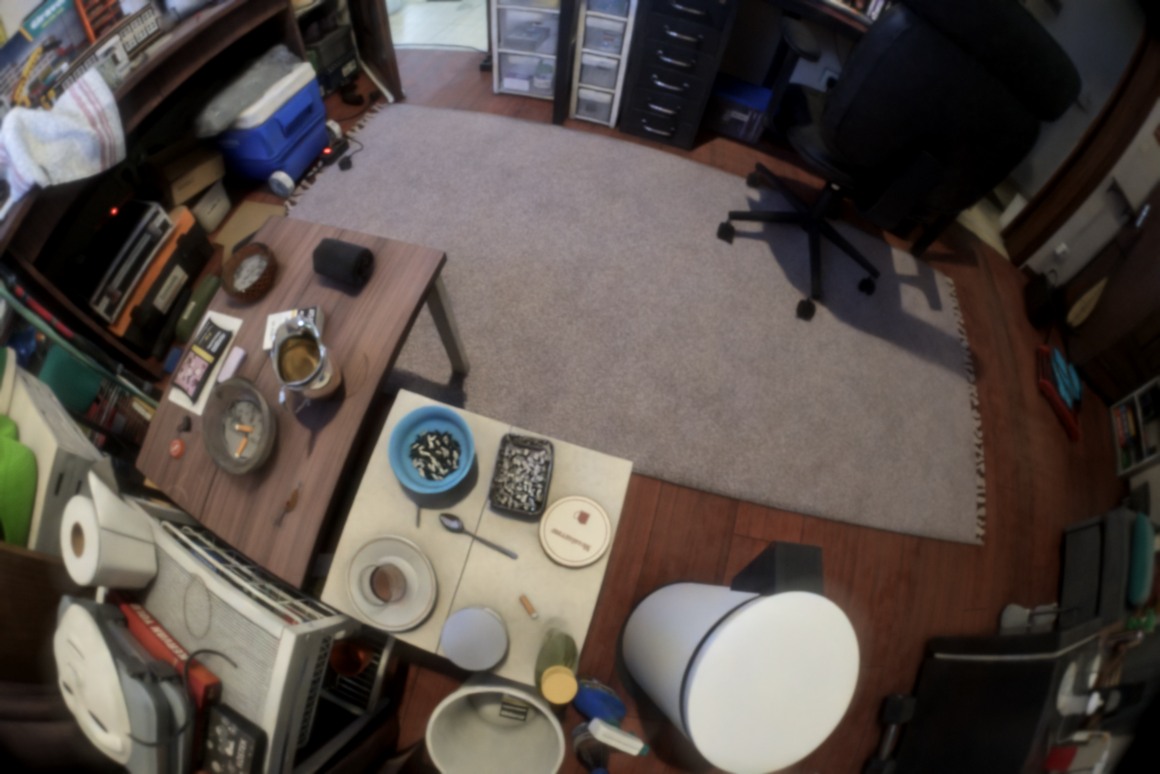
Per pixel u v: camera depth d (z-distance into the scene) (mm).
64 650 119
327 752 371
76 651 126
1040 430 1036
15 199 262
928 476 931
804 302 1088
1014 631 485
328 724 504
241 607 298
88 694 109
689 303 1108
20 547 145
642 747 457
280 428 483
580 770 616
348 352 536
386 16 1127
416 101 1477
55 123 289
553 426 940
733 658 390
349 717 593
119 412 833
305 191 1220
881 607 777
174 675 209
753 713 354
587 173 1304
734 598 493
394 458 462
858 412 1005
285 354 455
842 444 962
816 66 1288
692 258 1178
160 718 155
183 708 187
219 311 548
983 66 346
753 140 1488
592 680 687
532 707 677
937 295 1250
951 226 1504
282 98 970
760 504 894
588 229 1194
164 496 456
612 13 1395
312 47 1271
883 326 1145
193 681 223
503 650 375
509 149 1337
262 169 1151
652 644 569
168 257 897
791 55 724
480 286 1085
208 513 421
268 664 278
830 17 746
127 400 773
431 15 1970
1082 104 922
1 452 150
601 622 771
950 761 360
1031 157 1734
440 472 486
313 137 1198
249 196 1219
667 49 1084
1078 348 1167
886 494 906
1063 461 975
